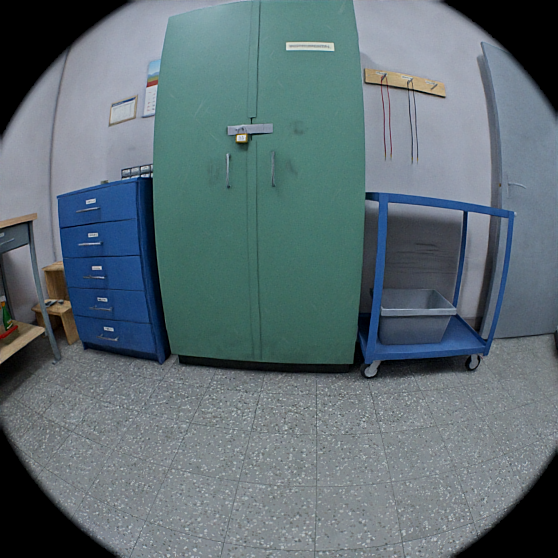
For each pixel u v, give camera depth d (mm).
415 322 1266
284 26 870
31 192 1413
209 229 1171
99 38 1222
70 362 1302
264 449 914
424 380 1261
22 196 1321
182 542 503
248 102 997
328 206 1108
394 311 1239
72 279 1293
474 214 1484
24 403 862
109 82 1367
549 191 1203
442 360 1411
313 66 931
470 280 1609
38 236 1569
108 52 1278
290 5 824
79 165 1566
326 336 1273
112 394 1118
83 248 1232
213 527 577
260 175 1091
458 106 1285
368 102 1358
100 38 1223
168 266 1233
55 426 812
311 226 1137
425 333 1288
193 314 1293
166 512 599
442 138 1370
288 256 1180
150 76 1357
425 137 1384
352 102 970
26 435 686
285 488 744
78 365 1290
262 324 1279
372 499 673
